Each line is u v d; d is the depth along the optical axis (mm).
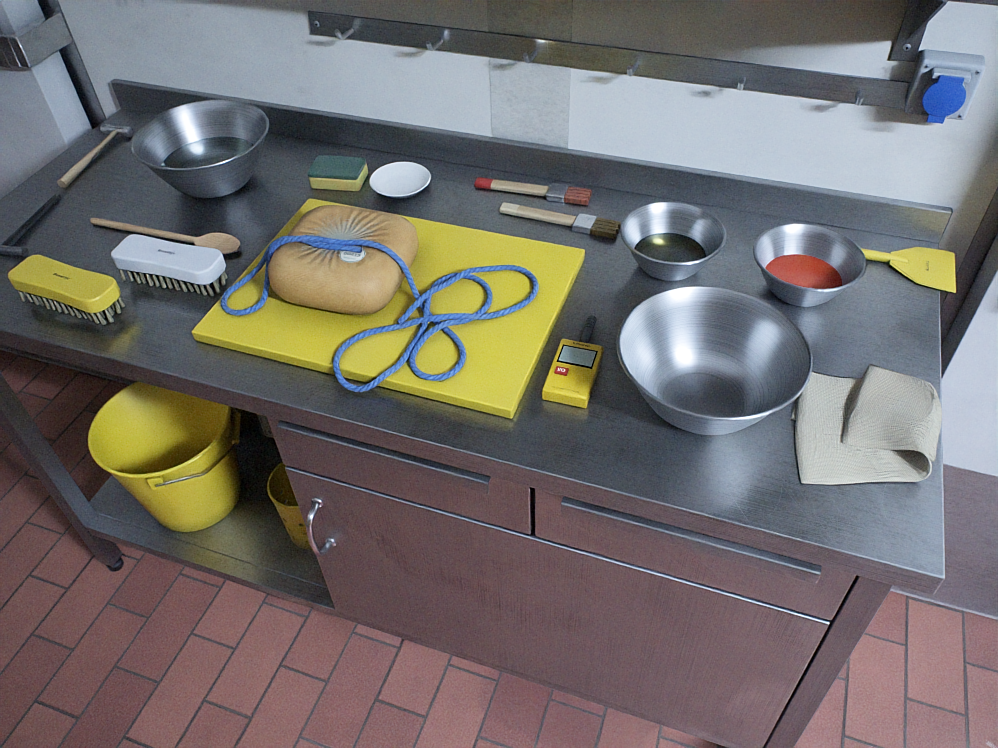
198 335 1205
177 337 1226
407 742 1660
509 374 1119
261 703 1727
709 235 1278
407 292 1247
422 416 1098
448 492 1192
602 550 1158
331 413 1108
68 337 1235
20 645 1838
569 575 1237
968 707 1667
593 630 1331
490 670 1758
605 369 1147
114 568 1951
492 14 1321
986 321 1293
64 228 1433
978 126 1186
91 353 1209
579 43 1301
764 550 994
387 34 1405
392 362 1144
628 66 1247
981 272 1306
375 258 1181
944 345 1426
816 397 1089
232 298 1253
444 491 1193
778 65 1223
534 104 1407
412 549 1352
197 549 1762
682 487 1003
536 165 1473
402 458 1114
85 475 2168
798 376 1011
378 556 1413
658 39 1258
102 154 1603
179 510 1710
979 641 1763
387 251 1186
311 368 1164
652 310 1101
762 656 1207
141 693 1751
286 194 1481
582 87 1356
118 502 1857
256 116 1503
